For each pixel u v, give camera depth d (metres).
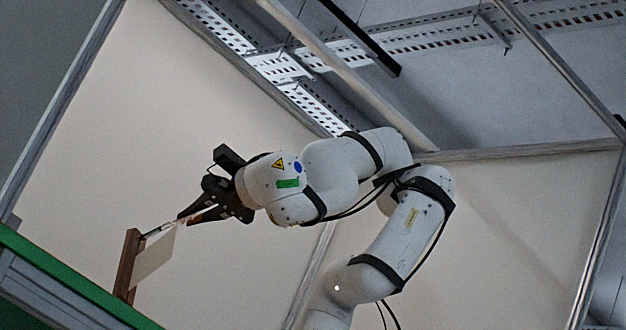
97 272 2.410
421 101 6.515
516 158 2.560
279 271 2.745
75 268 2.375
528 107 6.110
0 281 1.377
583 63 5.547
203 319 2.581
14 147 1.432
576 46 5.447
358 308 2.620
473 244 2.490
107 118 2.467
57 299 1.438
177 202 2.568
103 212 2.436
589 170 2.383
